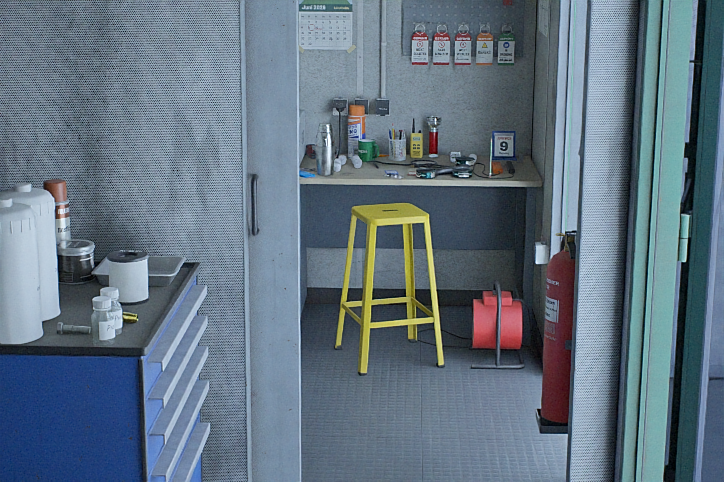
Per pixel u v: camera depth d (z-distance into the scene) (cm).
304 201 618.6
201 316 339.0
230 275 352.8
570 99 514.4
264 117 351.7
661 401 341.4
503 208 623.2
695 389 340.7
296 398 370.1
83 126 344.8
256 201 352.2
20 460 280.0
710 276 348.7
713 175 327.2
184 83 341.1
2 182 349.2
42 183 348.9
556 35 523.5
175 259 338.0
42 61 341.2
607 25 333.5
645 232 331.1
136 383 274.8
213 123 343.3
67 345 273.6
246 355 358.2
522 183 561.7
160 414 293.9
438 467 450.9
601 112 338.7
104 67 341.0
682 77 321.7
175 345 293.7
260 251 360.5
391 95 618.4
